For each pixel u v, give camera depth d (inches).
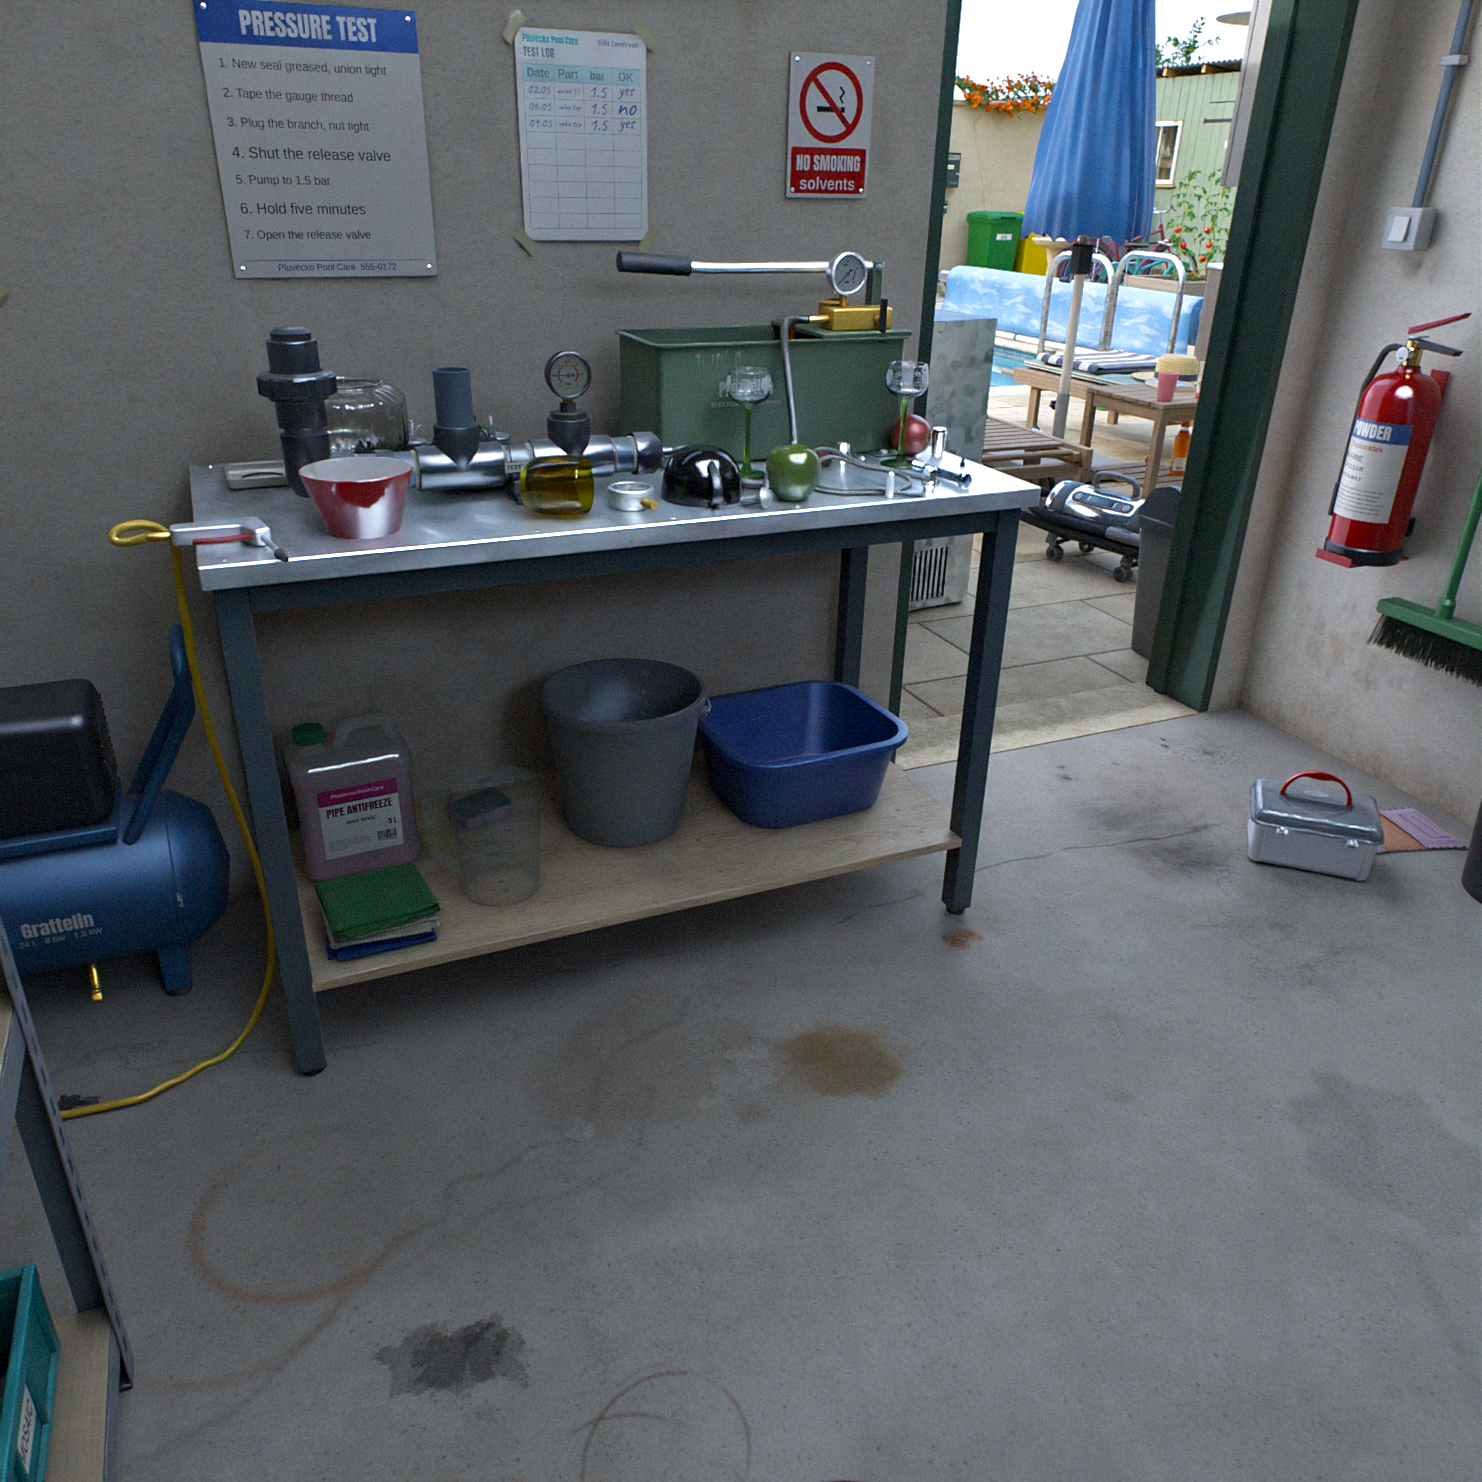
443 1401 51.15
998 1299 56.36
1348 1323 55.55
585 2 71.13
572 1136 65.31
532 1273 57.17
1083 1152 64.99
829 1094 68.69
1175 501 123.32
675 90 75.18
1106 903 87.42
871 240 84.55
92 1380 47.50
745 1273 57.41
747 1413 50.93
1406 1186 63.23
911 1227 60.12
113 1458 45.80
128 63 63.58
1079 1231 60.10
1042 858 93.03
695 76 75.32
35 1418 44.30
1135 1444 50.02
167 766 68.63
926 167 83.97
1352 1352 54.17
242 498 65.31
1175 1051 72.69
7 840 66.95
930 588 144.43
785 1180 62.76
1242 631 116.59
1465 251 92.03
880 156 82.30
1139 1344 54.33
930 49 80.65
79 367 68.36
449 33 68.96
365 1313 54.99
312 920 72.03
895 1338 54.36
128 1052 70.75
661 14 73.06
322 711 82.50
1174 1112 67.92
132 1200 60.70
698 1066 70.62
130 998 75.31
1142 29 180.77
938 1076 70.25
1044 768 107.26
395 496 58.33
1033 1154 64.78
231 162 66.99
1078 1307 56.04
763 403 74.41
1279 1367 53.41
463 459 63.49
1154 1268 58.14
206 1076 69.02
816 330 75.52
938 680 125.82
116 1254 57.68
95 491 71.29
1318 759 110.05
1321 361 105.37
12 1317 46.64
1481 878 87.93
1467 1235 60.35
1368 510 96.20
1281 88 98.91
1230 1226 60.58
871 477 72.82
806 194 80.98
